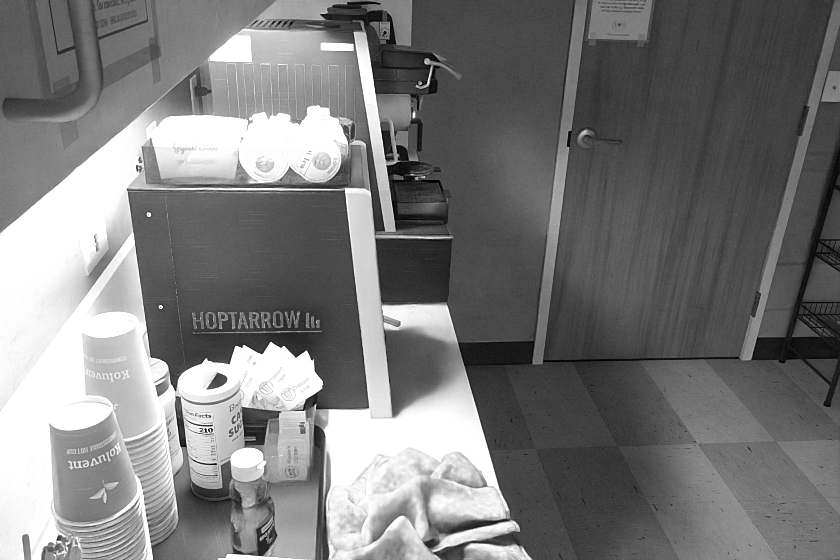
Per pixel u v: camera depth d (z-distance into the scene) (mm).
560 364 3161
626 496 2407
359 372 1198
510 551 907
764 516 2345
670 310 3118
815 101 2770
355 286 1132
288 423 1070
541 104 2687
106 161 1281
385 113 1745
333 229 1089
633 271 3020
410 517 943
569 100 2678
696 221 2951
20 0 257
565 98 2674
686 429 2760
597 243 2950
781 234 2999
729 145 2825
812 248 3015
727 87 2727
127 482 769
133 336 834
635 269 3017
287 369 1122
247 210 1063
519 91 2659
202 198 1049
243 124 1105
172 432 1032
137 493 788
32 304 976
